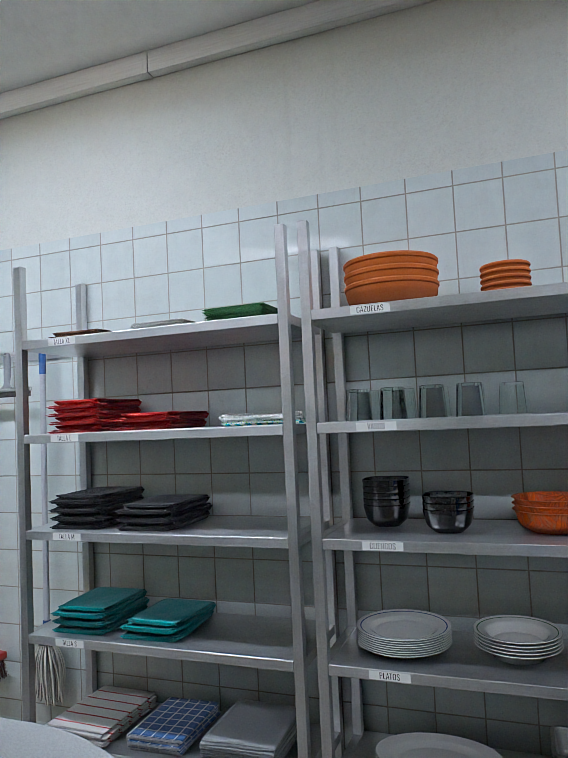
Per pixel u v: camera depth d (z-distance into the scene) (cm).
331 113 212.3
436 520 169.2
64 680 234.6
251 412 218.8
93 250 245.4
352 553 200.7
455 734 190.8
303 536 179.0
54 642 202.0
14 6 206.9
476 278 193.5
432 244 198.7
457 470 193.4
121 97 243.2
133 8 210.7
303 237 176.5
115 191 242.7
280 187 218.0
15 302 212.8
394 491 181.5
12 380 257.5
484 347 191.9
